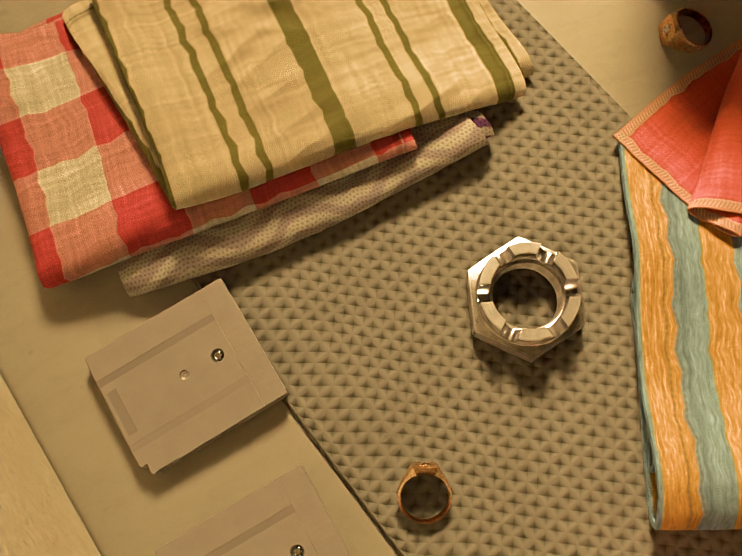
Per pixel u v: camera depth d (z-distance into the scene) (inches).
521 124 14.62
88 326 13.84
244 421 13.16
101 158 13.91
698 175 14.05
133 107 13.83
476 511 12.79
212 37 14.15
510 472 12.95
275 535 12.53
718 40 15.14
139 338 13.41
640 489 12.84
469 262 13.92
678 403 12.77
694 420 12.62
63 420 13.41
